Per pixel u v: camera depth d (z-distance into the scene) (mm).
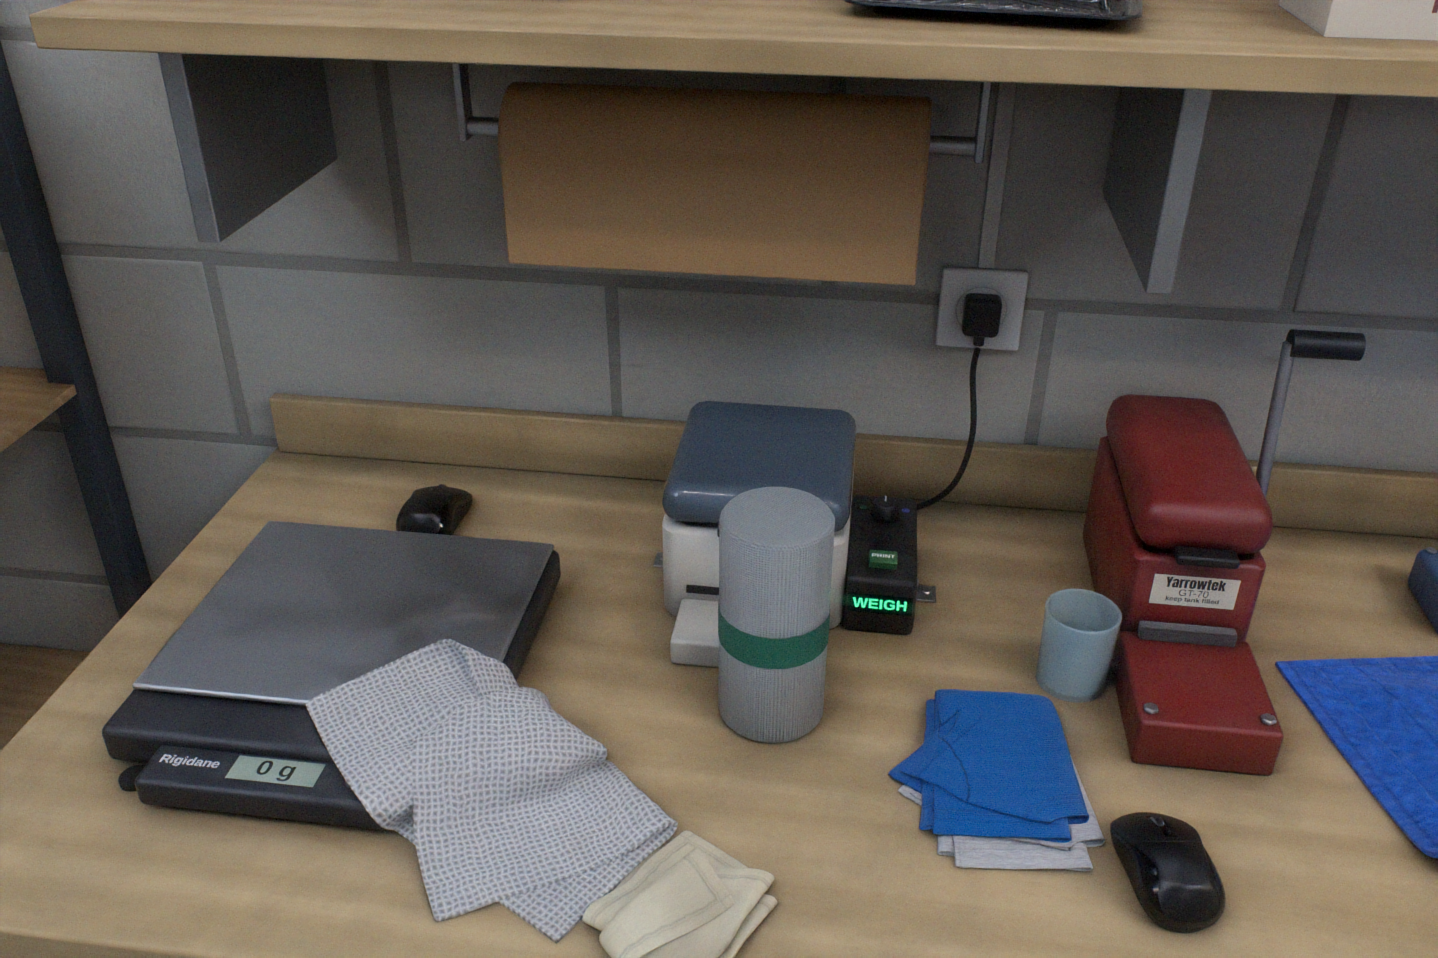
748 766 983
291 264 1318
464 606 1083
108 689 1060
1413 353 1197
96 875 885
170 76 965
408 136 1227
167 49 923
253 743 946
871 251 1085
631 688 1064
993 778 948
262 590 1102
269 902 865
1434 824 916
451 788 913
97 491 1461
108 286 1362
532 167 1090
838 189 1062
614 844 904
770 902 857
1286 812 942
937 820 919
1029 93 1124
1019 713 1012
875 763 986
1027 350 1251
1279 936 844
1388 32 864
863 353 1277
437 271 1298
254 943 836
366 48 902
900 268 1089
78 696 1052
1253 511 1001
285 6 958
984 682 1073
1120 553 1080
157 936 840
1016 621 1148
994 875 888
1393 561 1235
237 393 1411
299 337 1361
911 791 954
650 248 1112
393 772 915
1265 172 1130
